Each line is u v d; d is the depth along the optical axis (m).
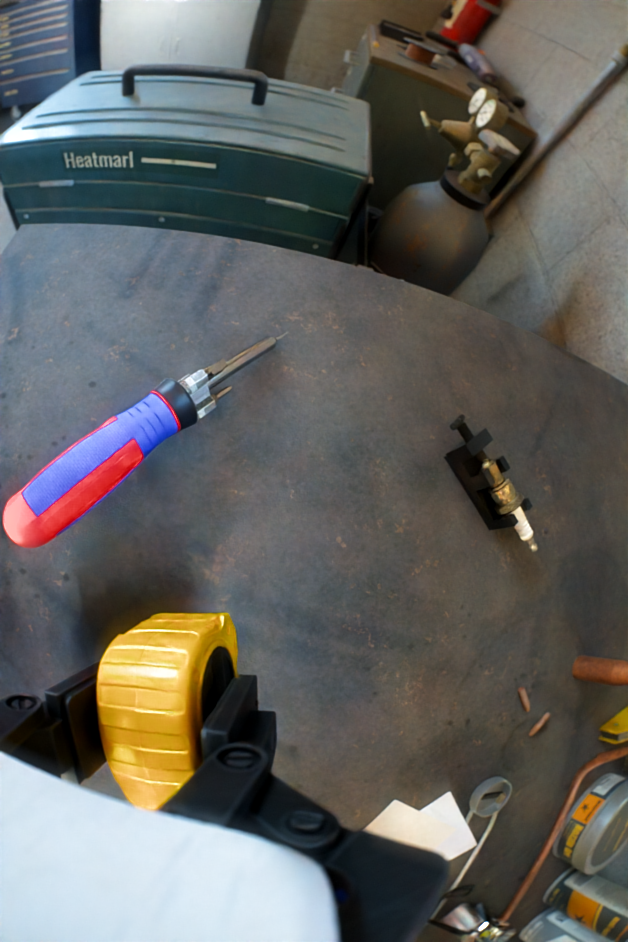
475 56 0.530
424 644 0.223
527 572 0.259
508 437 0.284
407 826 0.182
